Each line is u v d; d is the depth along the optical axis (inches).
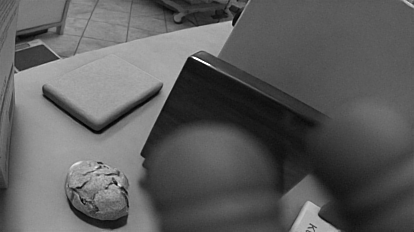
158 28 95.75
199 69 6.58
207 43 19.50
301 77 11.05
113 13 94.28
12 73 8.36
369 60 9.38
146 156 8.44
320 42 10.09
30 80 11.02
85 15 86.81
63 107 10.36
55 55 63.76
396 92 9.25
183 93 7.01
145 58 15.40
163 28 97.01
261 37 11.21
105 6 96.99
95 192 7.15
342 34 9.53
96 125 10.05
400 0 7.87
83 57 13.58
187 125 7.40
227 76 6.45
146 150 8.32
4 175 6.82
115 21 89.89
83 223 7.39
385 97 9.56
